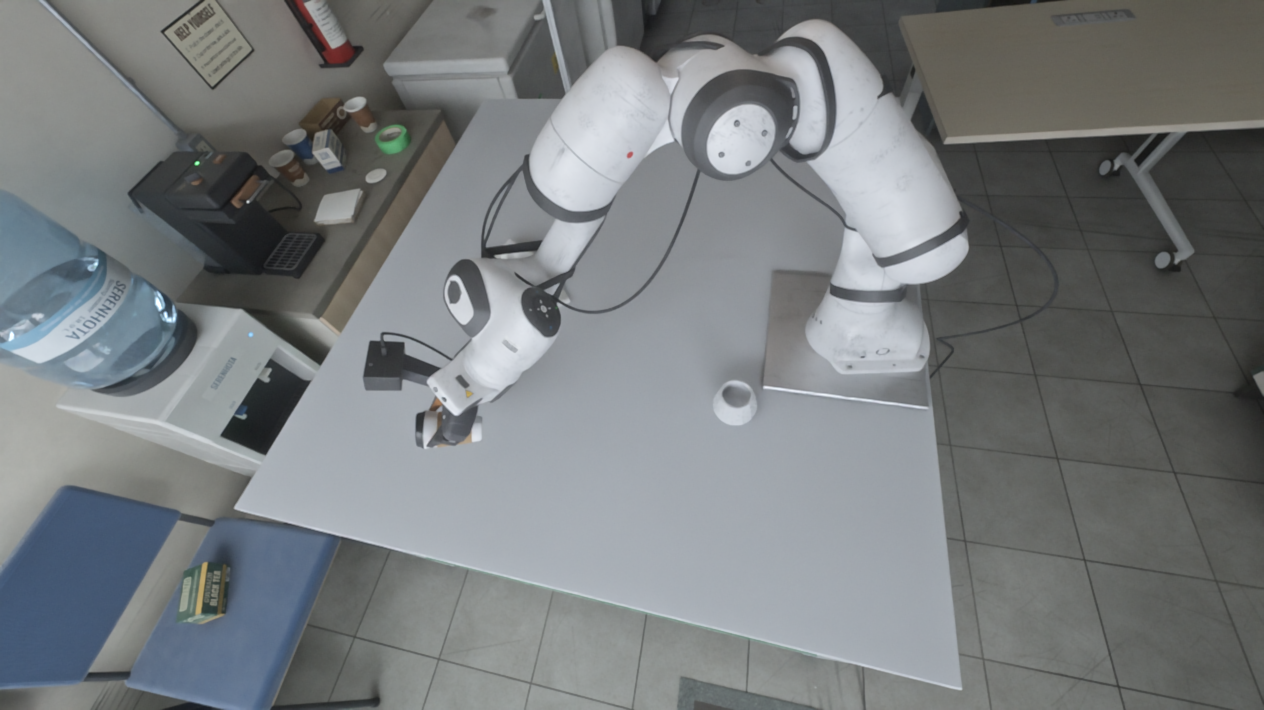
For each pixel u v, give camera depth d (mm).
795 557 761
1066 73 1519
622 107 475
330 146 1533
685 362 974
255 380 1309
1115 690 1296
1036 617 1402
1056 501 1551
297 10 1564
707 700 1406
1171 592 1389
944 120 1484
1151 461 1574
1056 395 1728
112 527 1174
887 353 873
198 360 1078
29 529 1057
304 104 1699
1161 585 1401
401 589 1692
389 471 939
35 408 1108
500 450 929
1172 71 1457
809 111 501
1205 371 1699
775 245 1102
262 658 1185
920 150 557
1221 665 1293
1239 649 1304
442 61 1870
